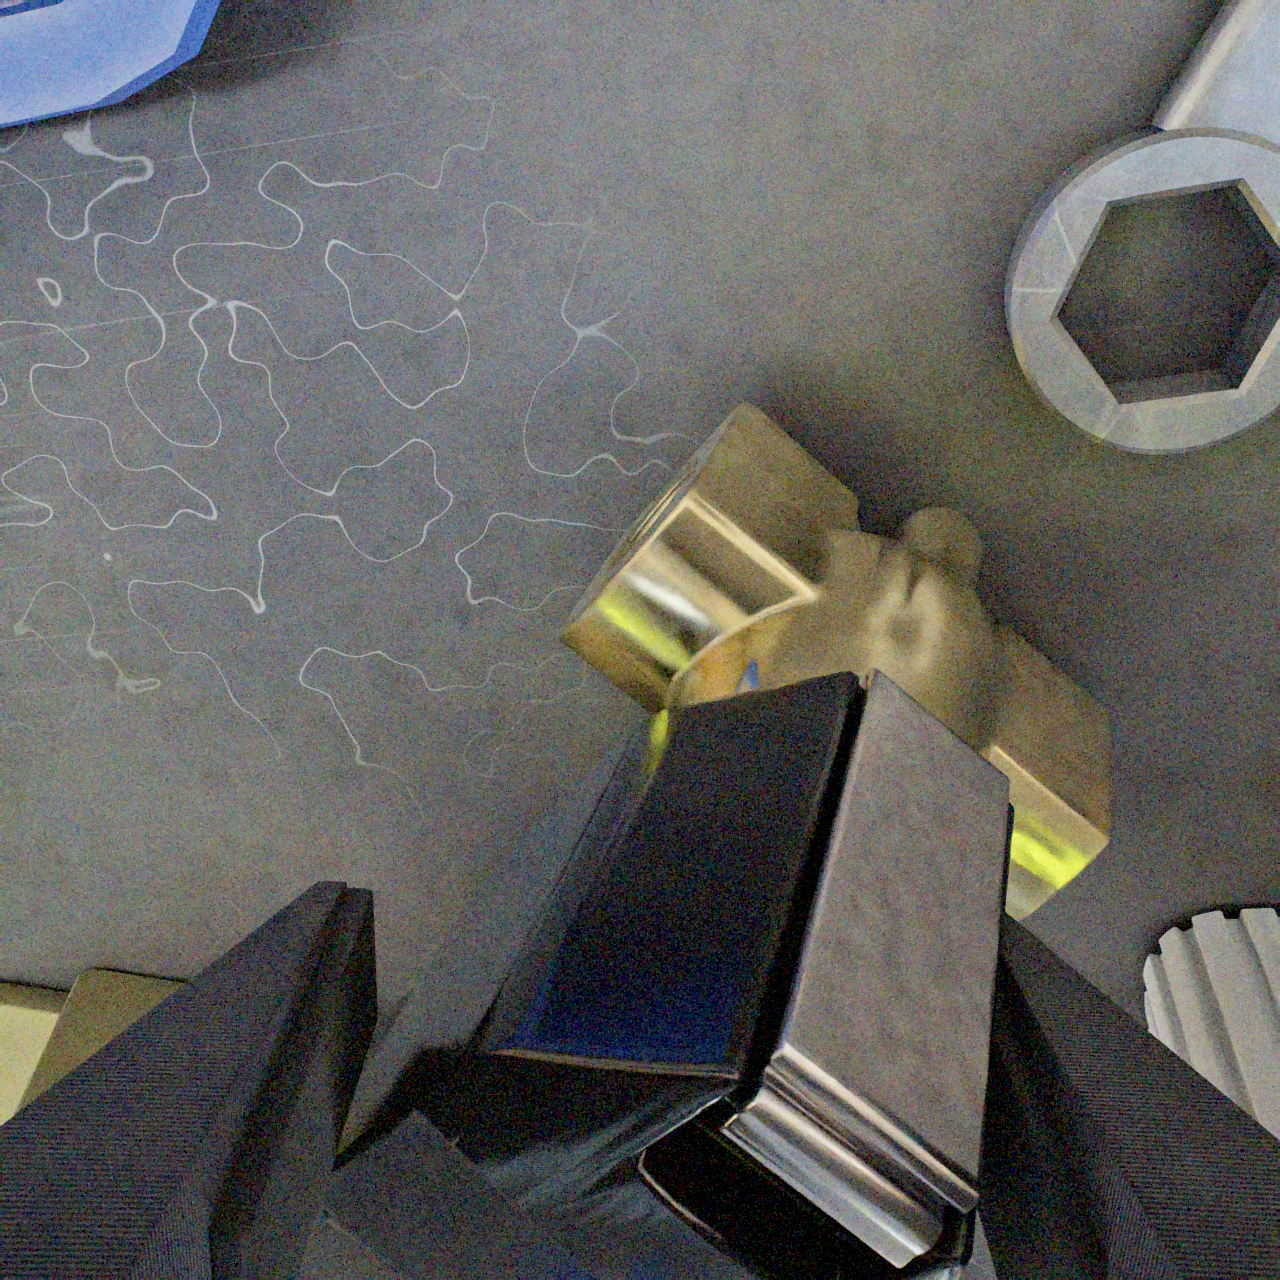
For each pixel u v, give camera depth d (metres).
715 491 0.115
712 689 0.112
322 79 0.133
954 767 0.097
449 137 0.133
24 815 0.177
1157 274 0.127
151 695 0.166
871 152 0.127
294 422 0.148
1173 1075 0.078
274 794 0.169
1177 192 0.115
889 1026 0.074
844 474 0.140
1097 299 0.129
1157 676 0.143
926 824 0.090
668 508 0.117
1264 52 0.111
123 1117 0.069
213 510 0.154
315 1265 0.104
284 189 0.138
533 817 0.164
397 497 0.150
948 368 0.134
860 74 0.124
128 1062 0.074
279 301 0.143
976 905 0.087
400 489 0.149
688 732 0.100
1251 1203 0.067
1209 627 0.140
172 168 0.139
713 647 0.117
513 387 0.142
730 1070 0.068
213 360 0.147
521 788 0.162
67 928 0.184
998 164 0.125
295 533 0.154
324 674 0.161
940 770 0.095
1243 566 0.137
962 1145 0.072
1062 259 0.118
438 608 0.154
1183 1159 0.070
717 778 0.093
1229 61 0.112
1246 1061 0.131
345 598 0.156
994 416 0.135
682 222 0.132
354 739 0.164
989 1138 0.086
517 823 0.165
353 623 0.157
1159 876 0.152
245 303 0.143
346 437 0.148
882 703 0.096
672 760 0.098
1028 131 0.124
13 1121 0.069
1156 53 0.120
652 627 0.118
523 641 0.154
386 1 0.129
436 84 0.131
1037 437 0.135
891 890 0.083
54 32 0.111
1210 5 0.117
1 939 0.187
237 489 0.153
